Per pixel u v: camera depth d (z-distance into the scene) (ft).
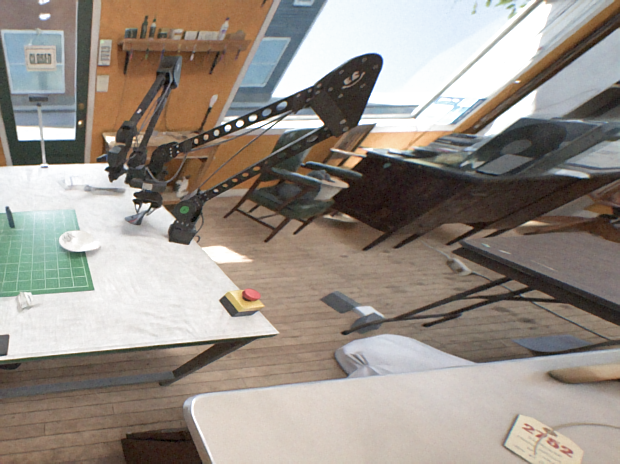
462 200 5.300
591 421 1.149
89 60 5.754
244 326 1.831
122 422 3.420
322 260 6.368
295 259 6.404
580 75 6.299
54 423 3.411
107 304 2.007
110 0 4.956
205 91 6.499
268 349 4.321
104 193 3.859
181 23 5.346
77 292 2.117
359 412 1.181
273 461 1.032
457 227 7.720
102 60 5.694
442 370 1.348
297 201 6.096
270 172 6.256
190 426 1.190
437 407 1.198
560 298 2.554
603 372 1.193
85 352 1.677
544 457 1.035
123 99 6.465
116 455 3.124
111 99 6.437
